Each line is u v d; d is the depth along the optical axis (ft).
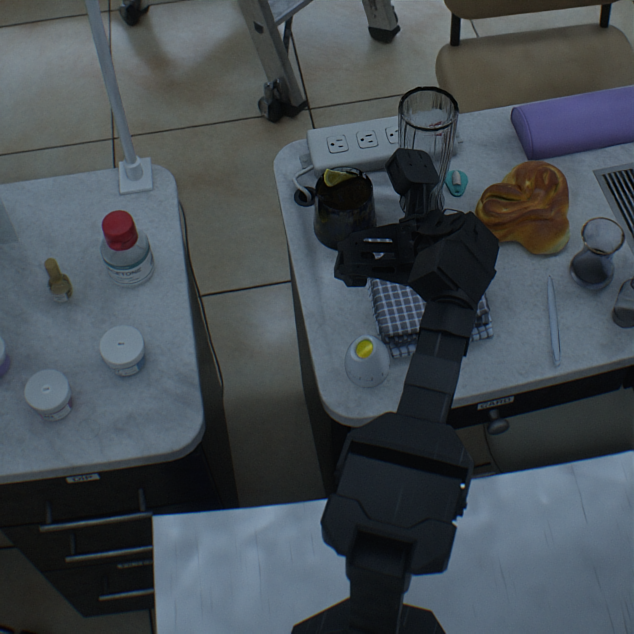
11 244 4.315
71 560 3.955
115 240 3.971
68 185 4.594
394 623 2.273
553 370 3.909
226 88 8.616
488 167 4.745
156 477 3.778
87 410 3.712
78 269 4.231
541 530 3.439
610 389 4.191
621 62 6.609
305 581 3.280
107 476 3.685
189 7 9.440
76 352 3.912
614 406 4.763
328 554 3.362
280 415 6.292
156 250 4.328
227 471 5.122
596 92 4.935
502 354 3.968
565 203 4.423
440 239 3.131
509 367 3.921
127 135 4.403
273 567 3.316
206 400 4.552
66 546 4.144
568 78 6.430
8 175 7.785
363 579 2.105
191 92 8.569
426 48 9.058
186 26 9.229
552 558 3.354
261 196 7.714
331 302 4.151
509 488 3.572
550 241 4.296
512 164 4.761
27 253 4.282
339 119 8.364
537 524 3.458
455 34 6.644
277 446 6.119
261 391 6.424
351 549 2.050
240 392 6.412
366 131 4.778
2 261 4.241
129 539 4.215
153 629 5.159
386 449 2.299
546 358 3.953
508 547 3.390
